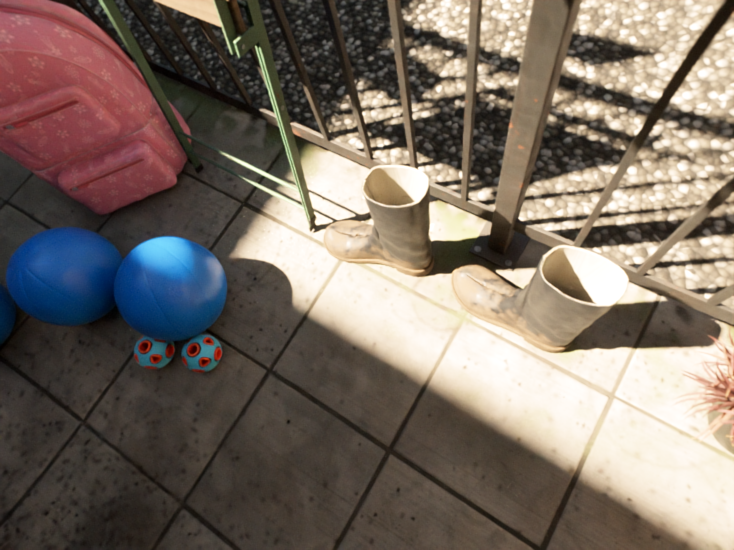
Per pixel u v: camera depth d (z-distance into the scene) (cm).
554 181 108.5
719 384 74.3
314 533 91.3
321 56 133.3
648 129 55.9
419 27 130.9
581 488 86.6
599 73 116.3
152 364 102.8
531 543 85.1
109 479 101.6
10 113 93.6
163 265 92.5
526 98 60.0
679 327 93.1
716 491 83.6
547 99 59.0
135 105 104.4
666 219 101.2
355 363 101.2
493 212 92.9
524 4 127.5
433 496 90.0
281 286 110.5
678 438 86.8
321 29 136.8
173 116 110.4
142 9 152.3
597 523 84.4
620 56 116.9
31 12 90.4
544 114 62.3
